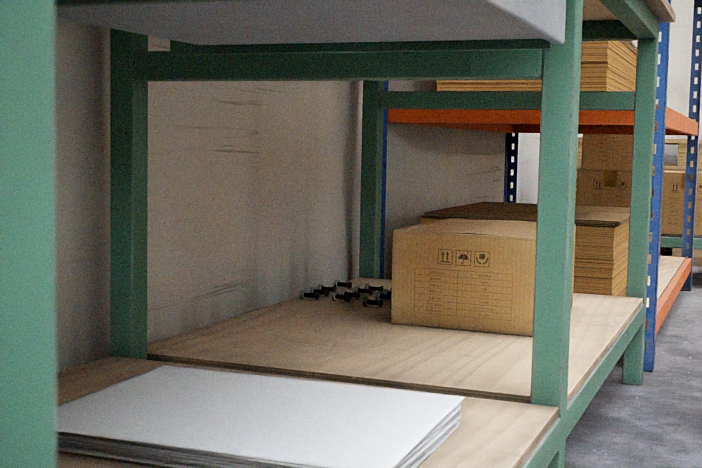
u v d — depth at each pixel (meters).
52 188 0.316
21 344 0.306
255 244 1.965
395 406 1.123
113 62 1.438
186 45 1.283
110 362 1.429
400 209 2.763
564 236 1.218
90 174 1.465
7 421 0.302
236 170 1.877
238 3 0.872
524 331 1.691
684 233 3.692
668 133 3.667
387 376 1.379
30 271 0.309
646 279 2.167
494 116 2.409
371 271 2.389
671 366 2.380
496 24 0.983
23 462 0.310
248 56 1.358
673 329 2.873
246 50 1.252
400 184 2.753
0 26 0.291
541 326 1.236
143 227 1.472
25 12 0.301
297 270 2.154
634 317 1.984
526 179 4.272
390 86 2.638
